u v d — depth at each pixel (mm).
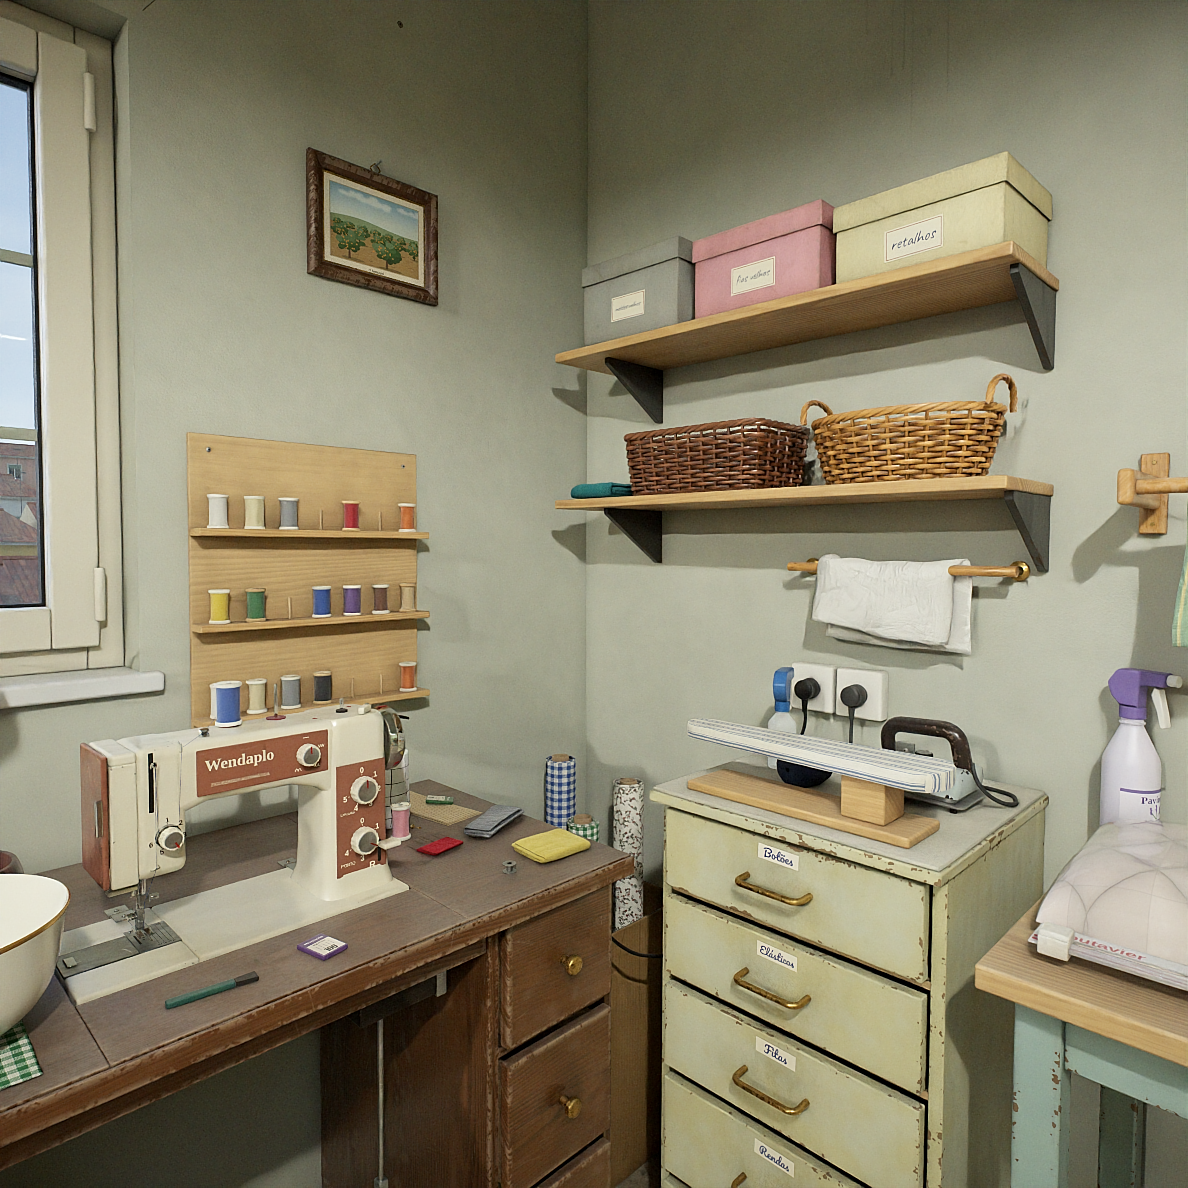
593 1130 1172
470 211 1610
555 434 1794
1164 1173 1100
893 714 1357
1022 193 1066
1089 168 1133
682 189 1647
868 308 1249
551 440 1786
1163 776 1089
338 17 1397
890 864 938
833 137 1407
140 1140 1226
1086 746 1154
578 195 1821
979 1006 1011
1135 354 1100
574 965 1093
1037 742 1200
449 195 1573
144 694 1210
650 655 1742
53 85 1148
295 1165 1407
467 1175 1091
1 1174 1101
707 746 1638
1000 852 1050
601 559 1840
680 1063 1189
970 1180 1007
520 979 1061
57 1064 705
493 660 1688
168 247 1215
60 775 1136
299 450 1359
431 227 1530
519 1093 1066
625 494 1581
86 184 1181
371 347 1462
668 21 1662
